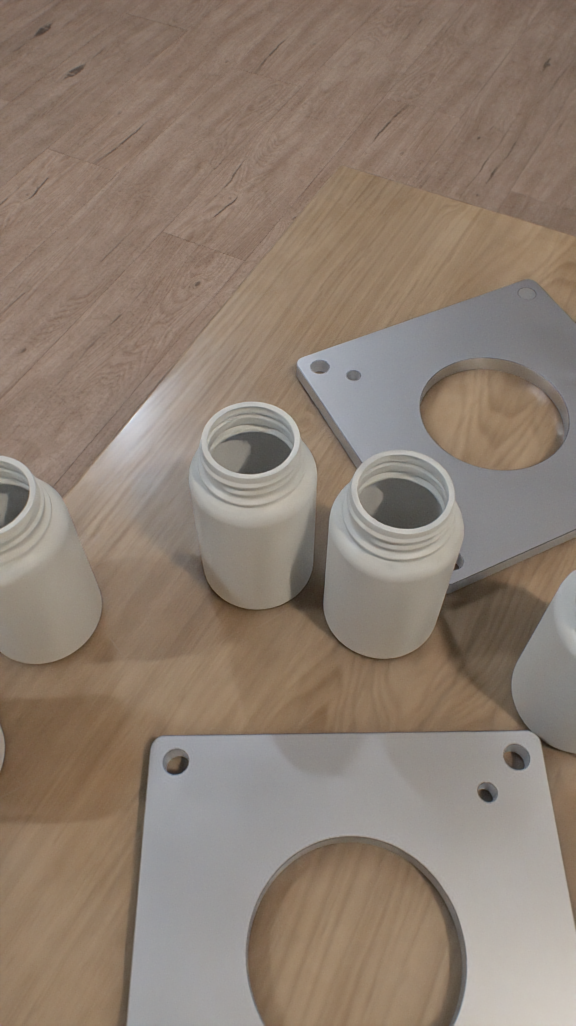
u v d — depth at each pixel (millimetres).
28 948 275
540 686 291
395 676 329
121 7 2187
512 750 309
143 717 320
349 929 278
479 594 350
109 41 2088
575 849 292
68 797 303
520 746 304
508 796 293
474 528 358
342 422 393
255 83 1974
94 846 293
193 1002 259
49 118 1893
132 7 2187
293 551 314
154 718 320
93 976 270
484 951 266
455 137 1844
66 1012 265
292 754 303
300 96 1941
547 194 1726
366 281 461
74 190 1740
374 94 1944
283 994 267
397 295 454
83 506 376
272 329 440
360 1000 266
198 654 335
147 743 314
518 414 406
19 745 314
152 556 361
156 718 320
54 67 2018
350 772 299
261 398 412
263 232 1659
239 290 457
